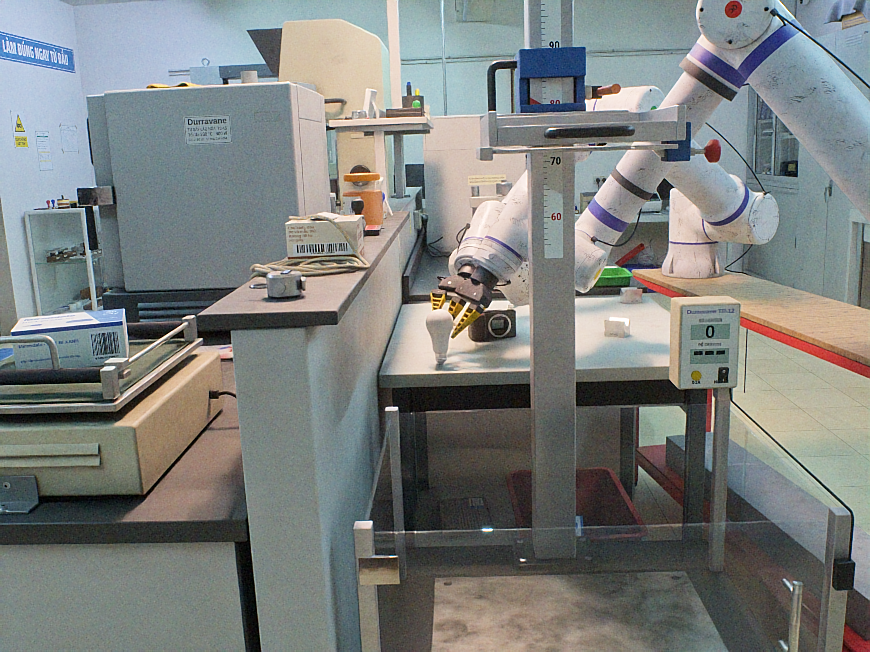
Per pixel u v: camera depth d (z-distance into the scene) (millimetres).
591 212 1824
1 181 5886
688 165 2287
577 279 1715
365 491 1468
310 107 2134
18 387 1141
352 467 1309
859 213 4827
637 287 2522
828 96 1422
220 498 1076
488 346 1931
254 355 965
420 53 7092
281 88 1883
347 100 3700
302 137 2010
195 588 1042
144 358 1283
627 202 1781
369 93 2667
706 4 1465
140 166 1929
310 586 1026
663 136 1085
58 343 1221
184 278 1982
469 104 7171
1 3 5923
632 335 1984
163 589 1044
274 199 1937
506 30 7033
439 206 3543
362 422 1458
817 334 1845
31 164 6320
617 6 6968
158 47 7134
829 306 2143
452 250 3581
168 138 1913
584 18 6996
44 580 1046
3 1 5951
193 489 1108
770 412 3776
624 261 7087
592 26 7008
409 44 7078
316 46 3654
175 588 1043
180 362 1370
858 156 1417
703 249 2649
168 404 1177
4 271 5983
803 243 5886
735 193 2423
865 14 4954
